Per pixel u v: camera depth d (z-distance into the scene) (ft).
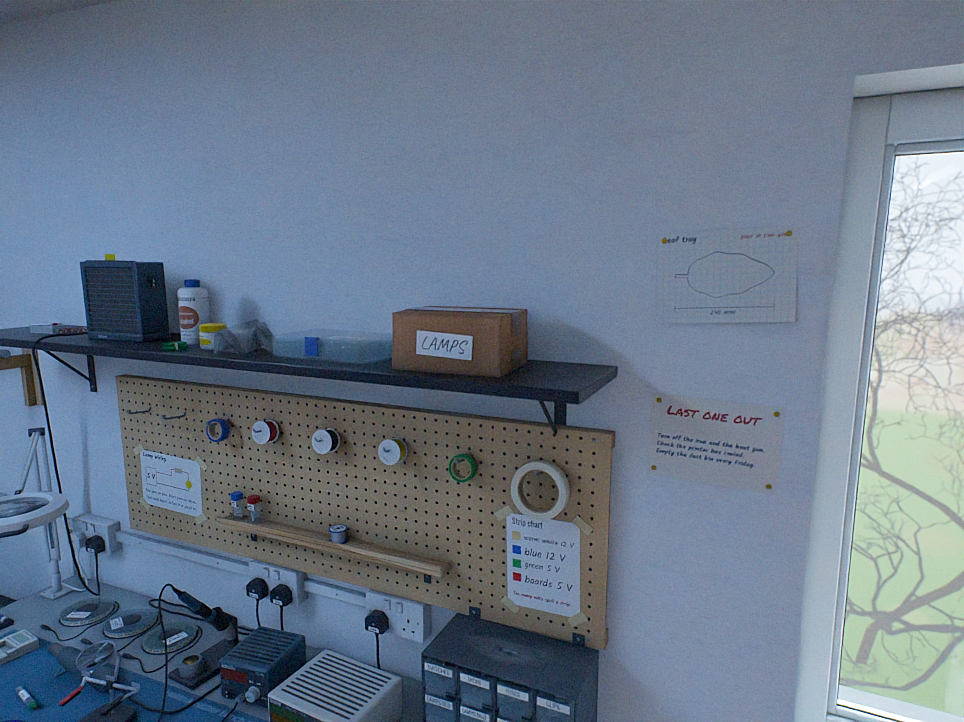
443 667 4.183
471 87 3.884
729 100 3.317
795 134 3.219
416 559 4.391
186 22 4.712
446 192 4.063
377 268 4.369
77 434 6.030
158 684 4.707
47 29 5.316
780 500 3.523
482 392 3.297
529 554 4.116
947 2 2.906
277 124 4.523
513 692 3.726
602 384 3.464
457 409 4.284
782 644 3.644
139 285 4.633
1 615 5.515
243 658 4.514
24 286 5.997
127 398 5.509
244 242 4.823
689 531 3.760
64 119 5.411
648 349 3.689
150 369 5.477
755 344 3.448
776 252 3.331
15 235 5.928
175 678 4.730
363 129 4.242
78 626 5.448
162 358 4.251
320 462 4.730
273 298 4.793
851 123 3.530
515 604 4.218
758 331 3.431
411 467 4.396
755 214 3.349
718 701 3.853
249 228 4.781
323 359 3.989
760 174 3.310
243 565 5.302
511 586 4.210
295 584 4.982
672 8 3.361
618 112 3.552
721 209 3.412
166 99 4.912
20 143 5.689
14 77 5.578
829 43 3.105
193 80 4.773
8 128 5.721
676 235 3.523
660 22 3.395
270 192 4.646
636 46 3.461
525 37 3.701
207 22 4.633
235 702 4.444
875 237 3.606
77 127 5.363
